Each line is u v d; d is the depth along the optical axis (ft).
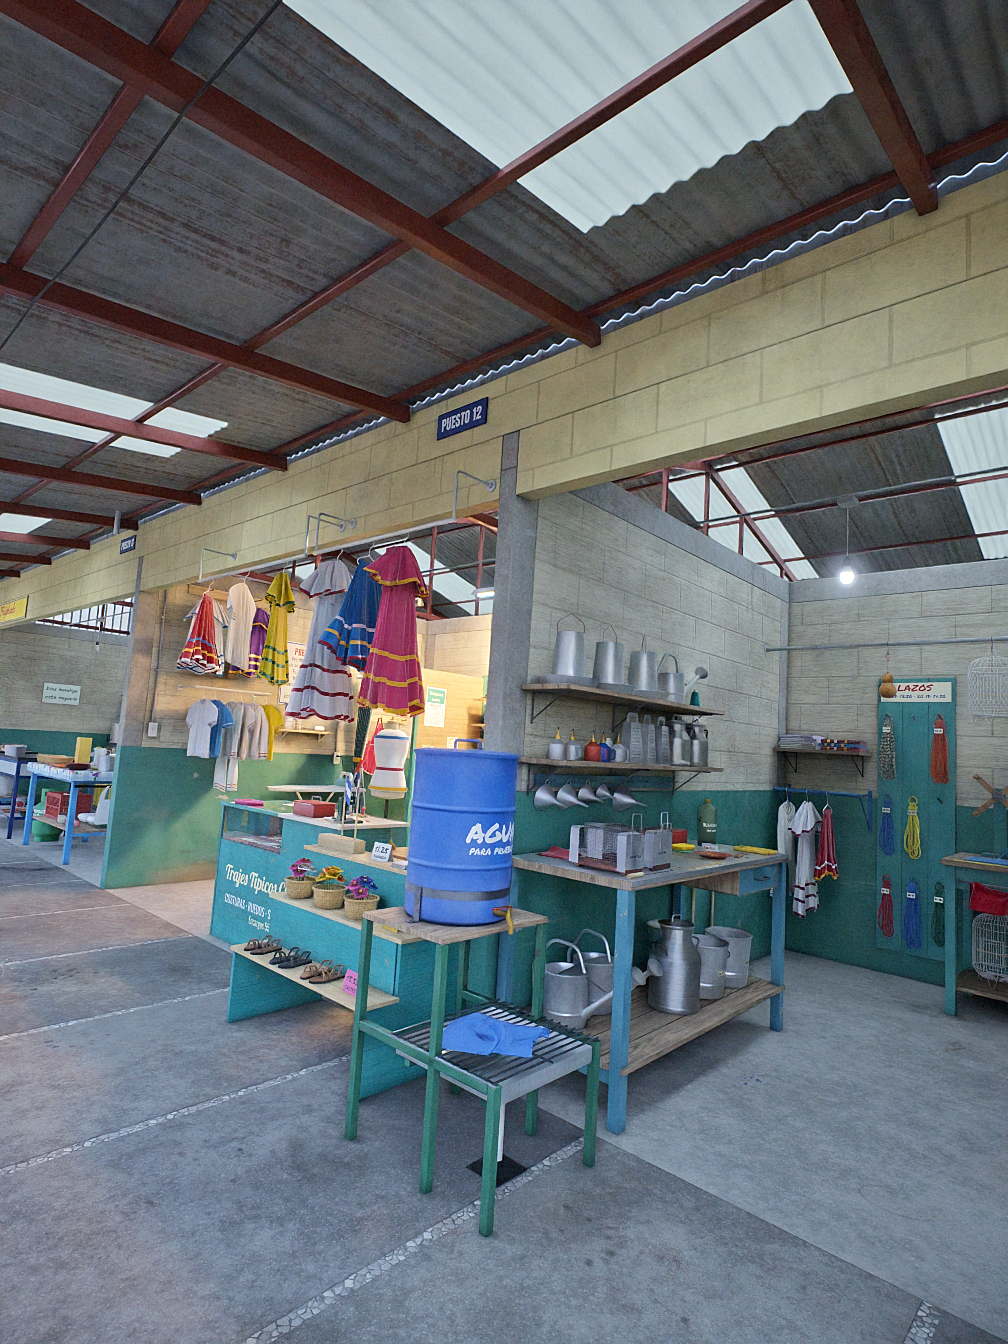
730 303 8.355
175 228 7.651
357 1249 6.167
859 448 21.085
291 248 7.961
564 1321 5.531
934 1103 9.600
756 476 23.449
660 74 5.639
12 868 20.696
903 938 15.459
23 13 4.738
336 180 6.486
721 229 7.858
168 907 17.383
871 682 16.559
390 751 18.867
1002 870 12.843
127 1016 10.761
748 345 8.135
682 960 10.360
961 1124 9.068
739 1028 11.858
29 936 14.380
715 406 8.327
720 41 5.350
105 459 15.246
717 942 11.611
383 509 12.476
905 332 7.012
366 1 5.110
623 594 12.410
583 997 9.569
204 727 19.534
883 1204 7.287
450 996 9.853
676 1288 5.950
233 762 20.000
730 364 8.261
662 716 13.298
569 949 10.780
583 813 11.401
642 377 9.079
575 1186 7.259
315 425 13.388
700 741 12.947
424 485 11.788
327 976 9.659
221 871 15.328
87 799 25.065
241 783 21.702
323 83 5.843
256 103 5.996
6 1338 5.063
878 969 15.768
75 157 6.491
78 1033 10.069
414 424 12.167
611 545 12.168
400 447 12.357
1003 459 20.117
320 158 6.364
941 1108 9.469
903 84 5.958
